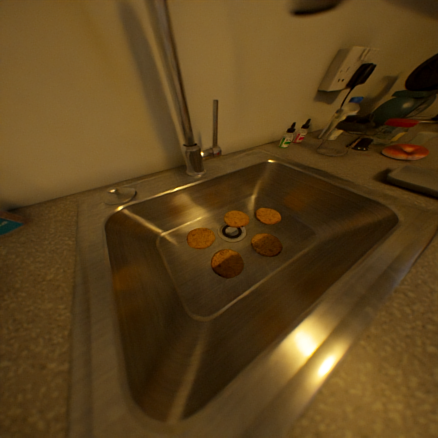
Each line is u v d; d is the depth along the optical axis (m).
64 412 0.090
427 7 0.326
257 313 0.170
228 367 0.112
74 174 0.244
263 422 0.083
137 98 0.203
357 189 0.251
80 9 0.131
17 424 0.087
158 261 0.292
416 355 0.103
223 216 0.412
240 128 0.345
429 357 0.102
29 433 0.085
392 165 0.316
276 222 0.385
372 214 0.241
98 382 0.097
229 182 0.344
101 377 0.099
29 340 0.116
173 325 0.188
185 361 0.140
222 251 0.321
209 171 0.316
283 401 0.089
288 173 0.342
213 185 0.320
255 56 0.234
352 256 0.176
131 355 0.114
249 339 0.131
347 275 0.145
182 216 0.358
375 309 0.121
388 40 0.349
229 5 0.175
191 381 0.116
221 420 0.085
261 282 0.275
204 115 0.273
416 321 0.117
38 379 0.100
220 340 0.157
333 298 0.129
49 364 0.105
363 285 0.137
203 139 0.317
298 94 0.348
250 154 0.380
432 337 0.110
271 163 0.353
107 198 0.242
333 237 0.303
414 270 0.148
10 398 0.094
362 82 0.355
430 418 0.084
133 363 0.111
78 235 0.191
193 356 0.147
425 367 0.099
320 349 0.105
